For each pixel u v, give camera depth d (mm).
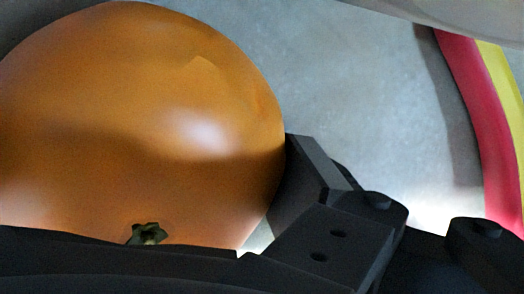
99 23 129
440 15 134
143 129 122
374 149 215
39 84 123
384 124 214
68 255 82
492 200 233
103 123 121
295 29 187
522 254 109
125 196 126
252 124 135
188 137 126
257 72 145
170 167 127
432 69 215
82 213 124
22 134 122
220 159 130
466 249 110
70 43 127
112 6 135
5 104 124
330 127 204
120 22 129
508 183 223
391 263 114
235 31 178
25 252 64
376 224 95
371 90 206
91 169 122
